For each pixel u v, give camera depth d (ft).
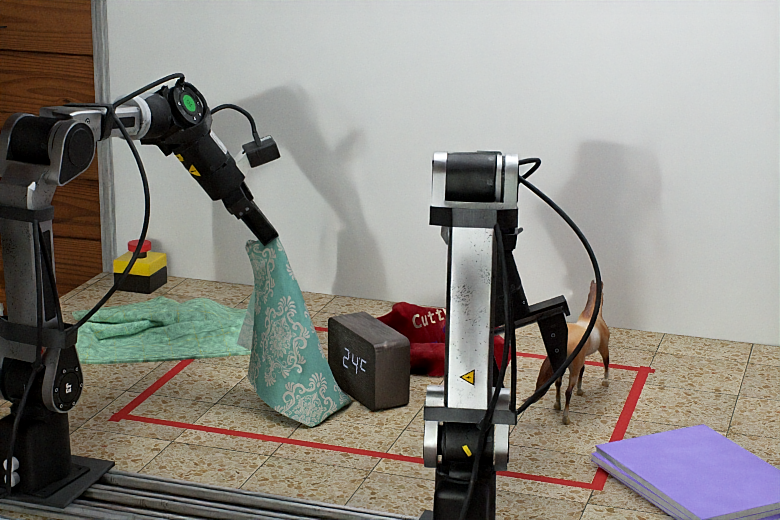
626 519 6.137
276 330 6.997
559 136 8.066
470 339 5.472
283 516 5.977
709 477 6.302
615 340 8.079
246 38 8.447
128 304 8.475
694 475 6.318
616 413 7.155
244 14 8.411
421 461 6.628
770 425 7.045
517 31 7.978
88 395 7.280
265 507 6.125
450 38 8.097
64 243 11.517
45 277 5.951
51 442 6.113
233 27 8.452
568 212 8.166
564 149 8.077
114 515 5.986
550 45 7.946
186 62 8.596
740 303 8.021
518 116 8.103
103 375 7.522
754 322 8.026
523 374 7.605
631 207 8.055
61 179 5.850
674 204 7.981
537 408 7.200
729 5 7.619
